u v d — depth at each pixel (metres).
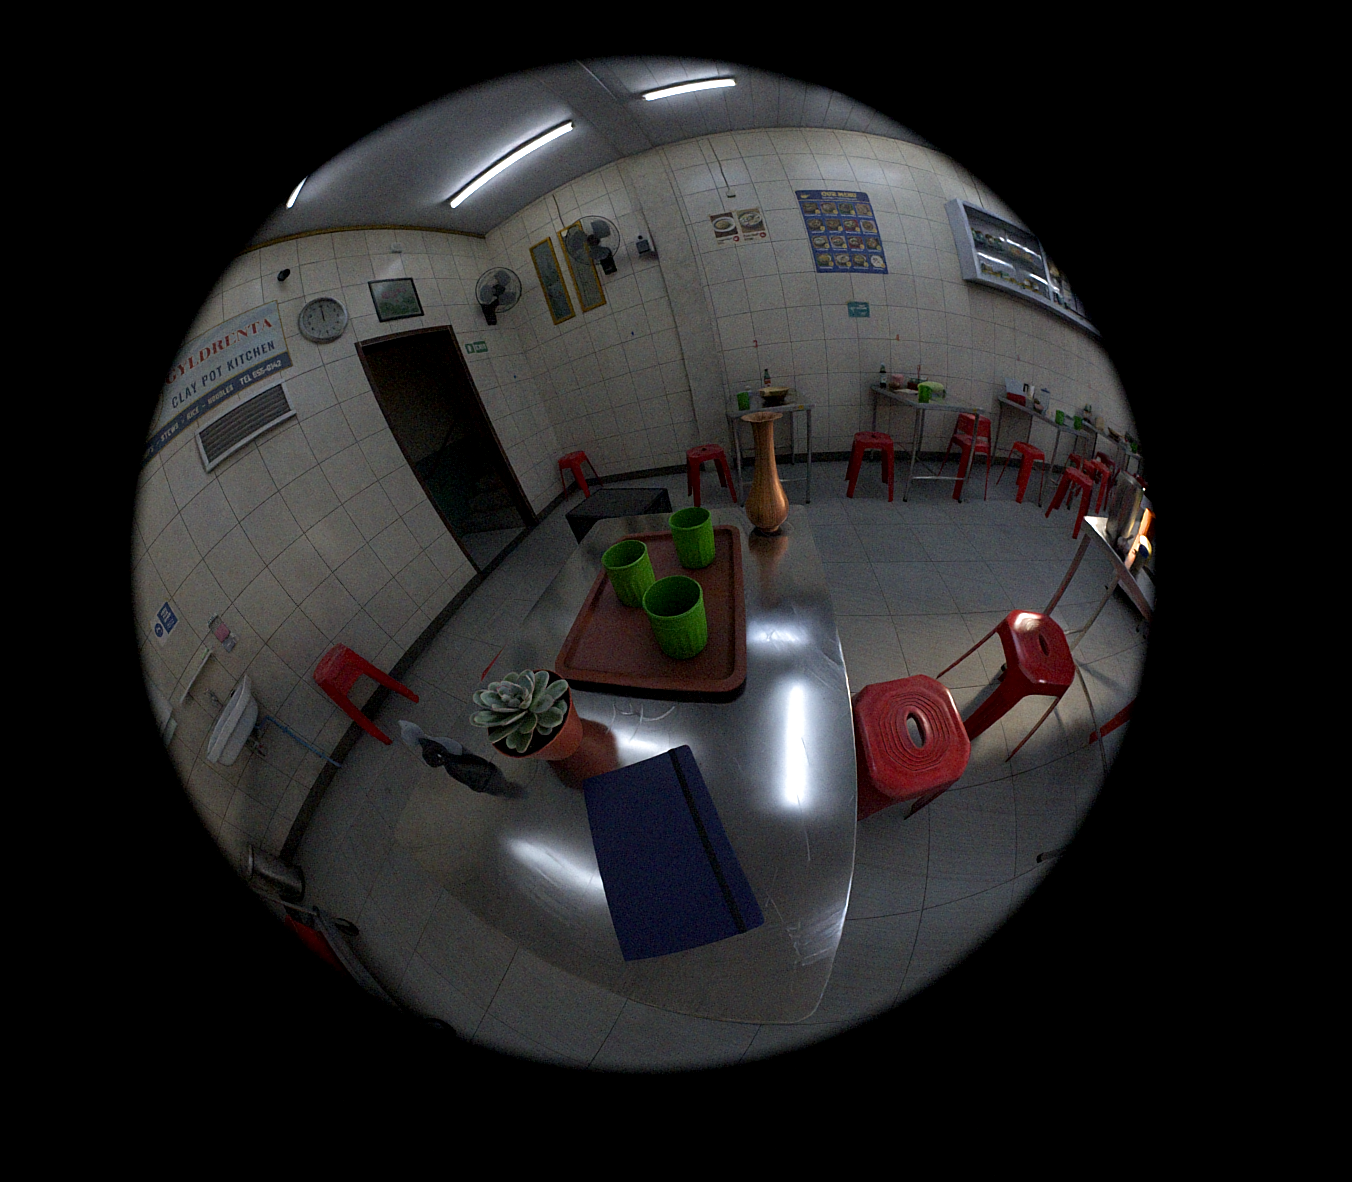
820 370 1.987
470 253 1.679
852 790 0.214
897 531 1.476
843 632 1.112
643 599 0.391
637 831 0.237
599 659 0.452
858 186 0.720
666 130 0.706
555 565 2.216
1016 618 0.442
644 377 2.523
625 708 0.376
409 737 0.290
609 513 1.697
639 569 0.479
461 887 0.193
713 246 1.566
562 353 2.550
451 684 1.462
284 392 0.749
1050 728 0.339
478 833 0.257
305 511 1.043
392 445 1.544
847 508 1.805
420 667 1.642
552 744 0.278
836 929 0.105
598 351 2.458
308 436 0.991
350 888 0.430
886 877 0.380
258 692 0.678
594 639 0.490
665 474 3.154
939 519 1.425
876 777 0.385
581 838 0.247
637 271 1.863
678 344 2.233
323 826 0.677
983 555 1.079
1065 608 0.564
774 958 0.101
